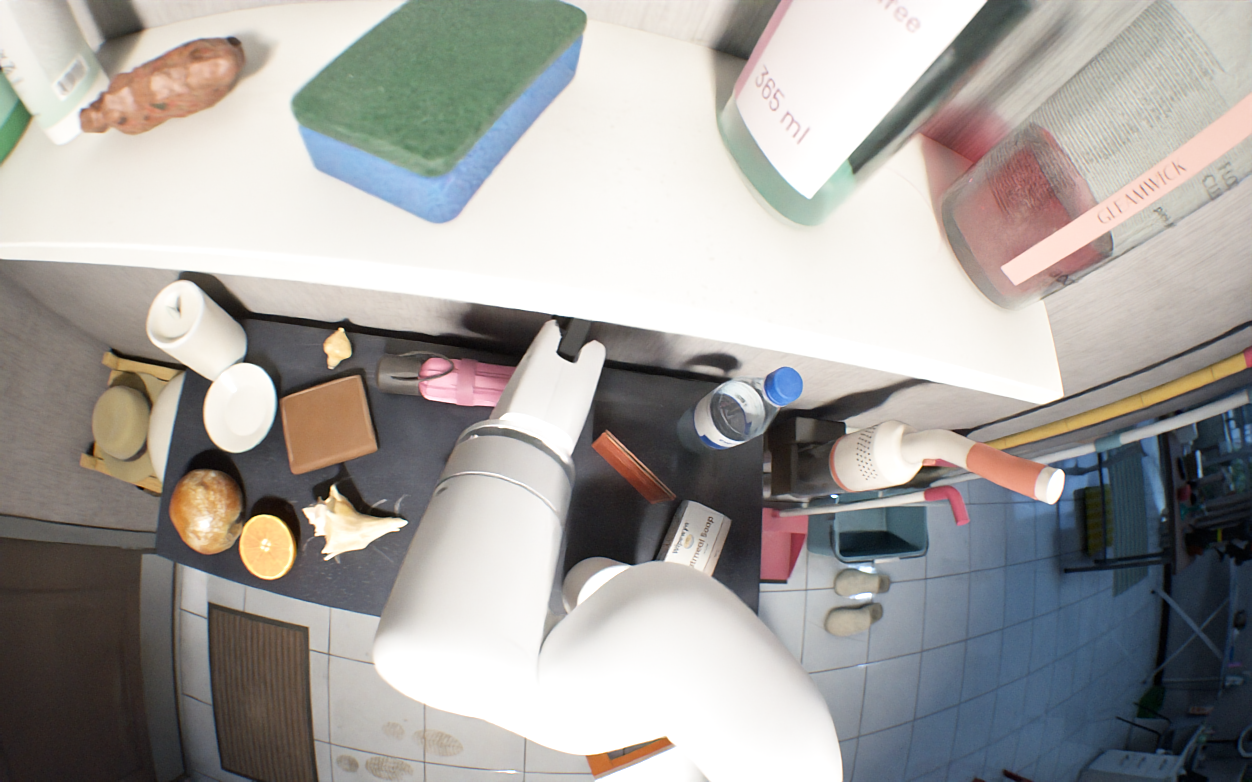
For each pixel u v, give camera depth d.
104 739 0.490
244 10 0.153
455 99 0.123
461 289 0.149
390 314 0.535
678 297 0.157
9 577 0.345
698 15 0.188
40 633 0.399
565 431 0.274
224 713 0.936
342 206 0.139
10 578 0.347
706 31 0.196
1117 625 1.901
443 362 0.519
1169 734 1.292
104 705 0.544
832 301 0.173
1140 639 1.954
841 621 1.452
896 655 1.512
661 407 0.613
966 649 1.588
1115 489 2.171
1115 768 1.312
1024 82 0.175
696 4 0.182
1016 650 1.648
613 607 0.175
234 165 0.133
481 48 0.131
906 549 1.497
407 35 0.127
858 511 1.636
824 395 0.721
